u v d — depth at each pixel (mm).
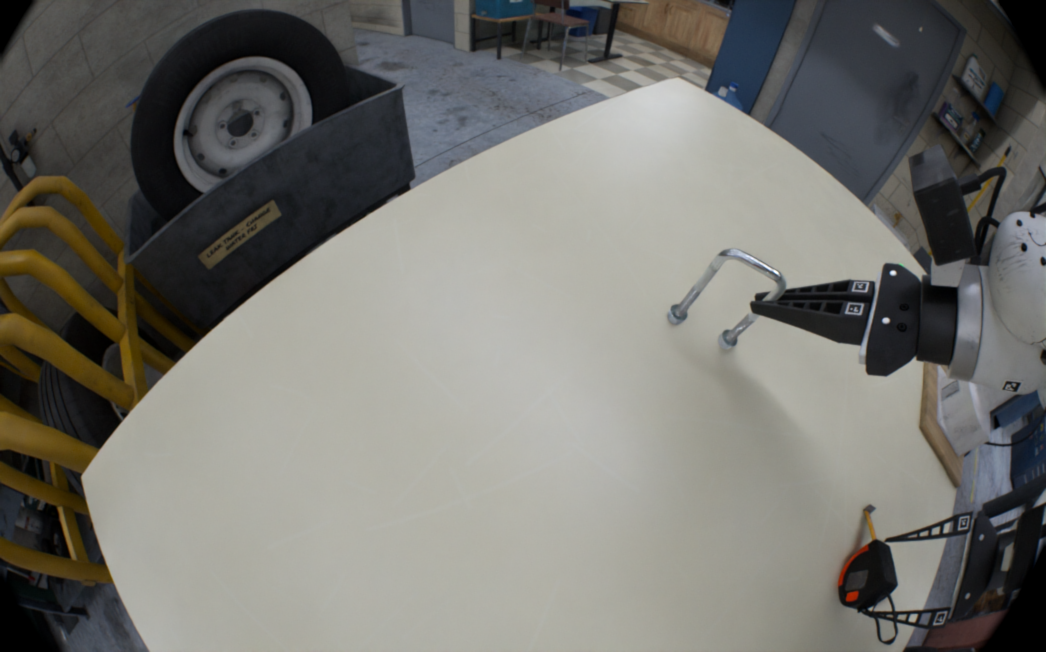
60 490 260
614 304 345
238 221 733
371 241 372
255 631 160
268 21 505
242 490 227
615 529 238
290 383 284
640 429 282
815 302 210
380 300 334
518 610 203
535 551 229
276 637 162
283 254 923
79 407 345
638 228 403
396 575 211
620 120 544
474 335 320
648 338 327
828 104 1574
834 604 172
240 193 691
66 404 315
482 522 239
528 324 329
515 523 240
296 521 223
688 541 231
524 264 364
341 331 314
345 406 278
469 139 2003
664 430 281
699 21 2993
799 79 1632
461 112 2191
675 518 242
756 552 220
